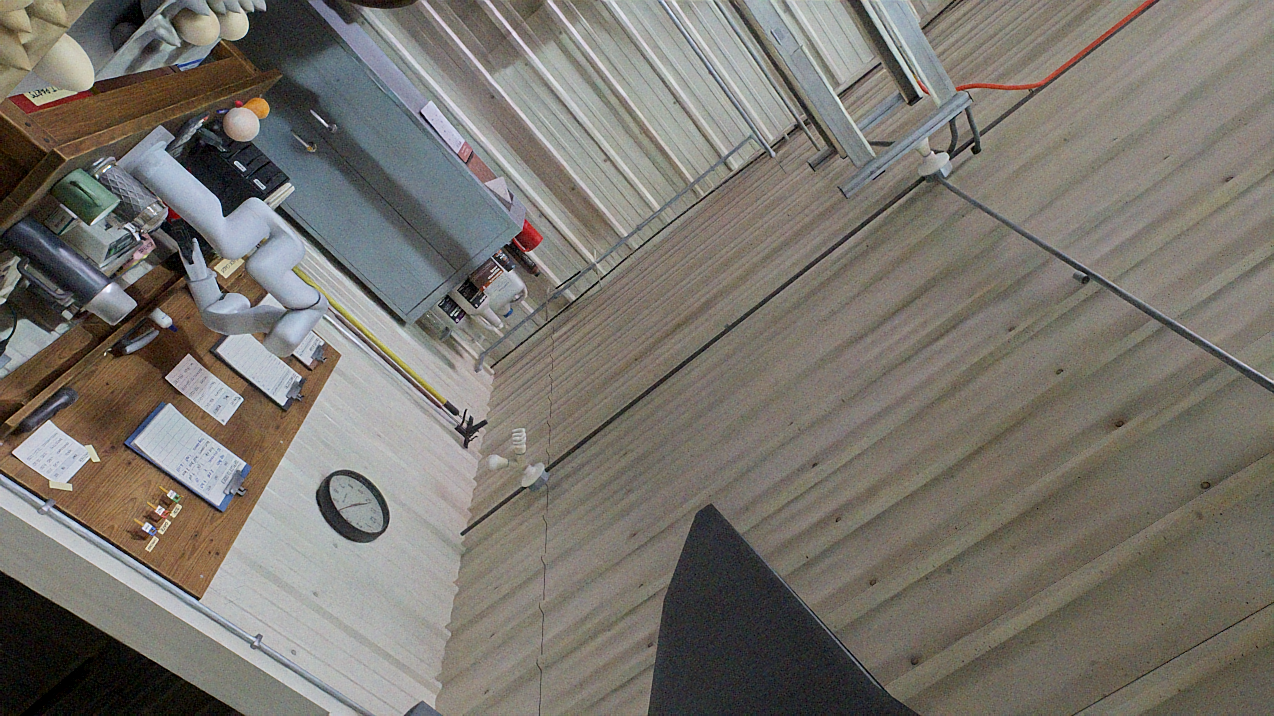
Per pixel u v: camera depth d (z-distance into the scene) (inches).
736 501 89.85
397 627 104.24
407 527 119.47
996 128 110.91
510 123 158.43
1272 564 49.69
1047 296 80.14
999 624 57.96
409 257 150.85
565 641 91.02
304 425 113.68
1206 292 67.41
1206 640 49.16
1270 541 50.75
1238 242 69.23
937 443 75.79
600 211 167.42
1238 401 58.79
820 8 154.51
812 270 116.85
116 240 78.40
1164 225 76.52
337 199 144.74
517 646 98.04
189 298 108.97
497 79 154.54
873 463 79.64
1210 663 47.76
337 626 95.73
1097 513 59.93
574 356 154.25
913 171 116.43
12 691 210.24
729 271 136.23
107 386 88.21
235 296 96.63
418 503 125.45
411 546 117.38
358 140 140.54
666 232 170.52
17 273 72.84
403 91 143.09
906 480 74.01
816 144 141.53
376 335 147.07
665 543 93.05
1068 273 80.57
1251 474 53.72
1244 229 69.79
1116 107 95.57
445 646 109.43
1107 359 69.39
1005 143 106.21
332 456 115.40
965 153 111.65
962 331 84.89
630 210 168.72
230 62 99.84
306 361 121.21
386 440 129.42
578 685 85.27
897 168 122.11
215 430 97.47
